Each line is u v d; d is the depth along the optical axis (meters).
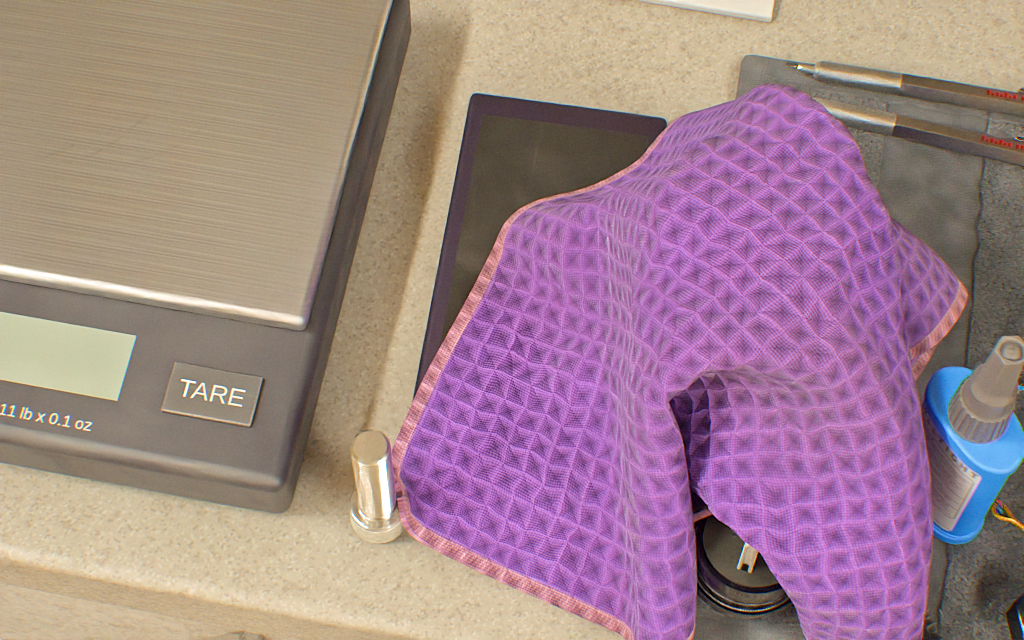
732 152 0.618
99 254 0.673
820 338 0.584
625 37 0.760
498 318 0.693
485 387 0.681
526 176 0.722
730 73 0.753
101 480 0.668
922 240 0.718
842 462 0.597
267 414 0.656
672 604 0.621
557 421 0.674
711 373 0.608
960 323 0.703
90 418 0.655
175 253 0.673
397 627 0.657
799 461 0.604
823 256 0.590
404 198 0.728
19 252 0.673
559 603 0.657
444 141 0.739
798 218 0.596
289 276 0.670
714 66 0.755
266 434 0.653
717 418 0.615
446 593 0.661
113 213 0.680
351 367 0.697
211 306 0.666
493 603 0.660
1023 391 0.691
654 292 0.607
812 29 0.763
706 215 0.606
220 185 0.685
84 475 0.667
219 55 0.709
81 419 0.655
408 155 0.736
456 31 0.760
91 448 0.651
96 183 0.685
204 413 0.655
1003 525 0.669
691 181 0.614
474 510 0.666
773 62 0.751
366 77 0.706
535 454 0.671
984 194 0.726
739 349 0.581
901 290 0.627
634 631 0.639
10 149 0.691
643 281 0.613
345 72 0.706
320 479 0.679
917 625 0.617
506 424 0.675
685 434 0.621
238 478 0.648
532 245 0.693
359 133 0.705
